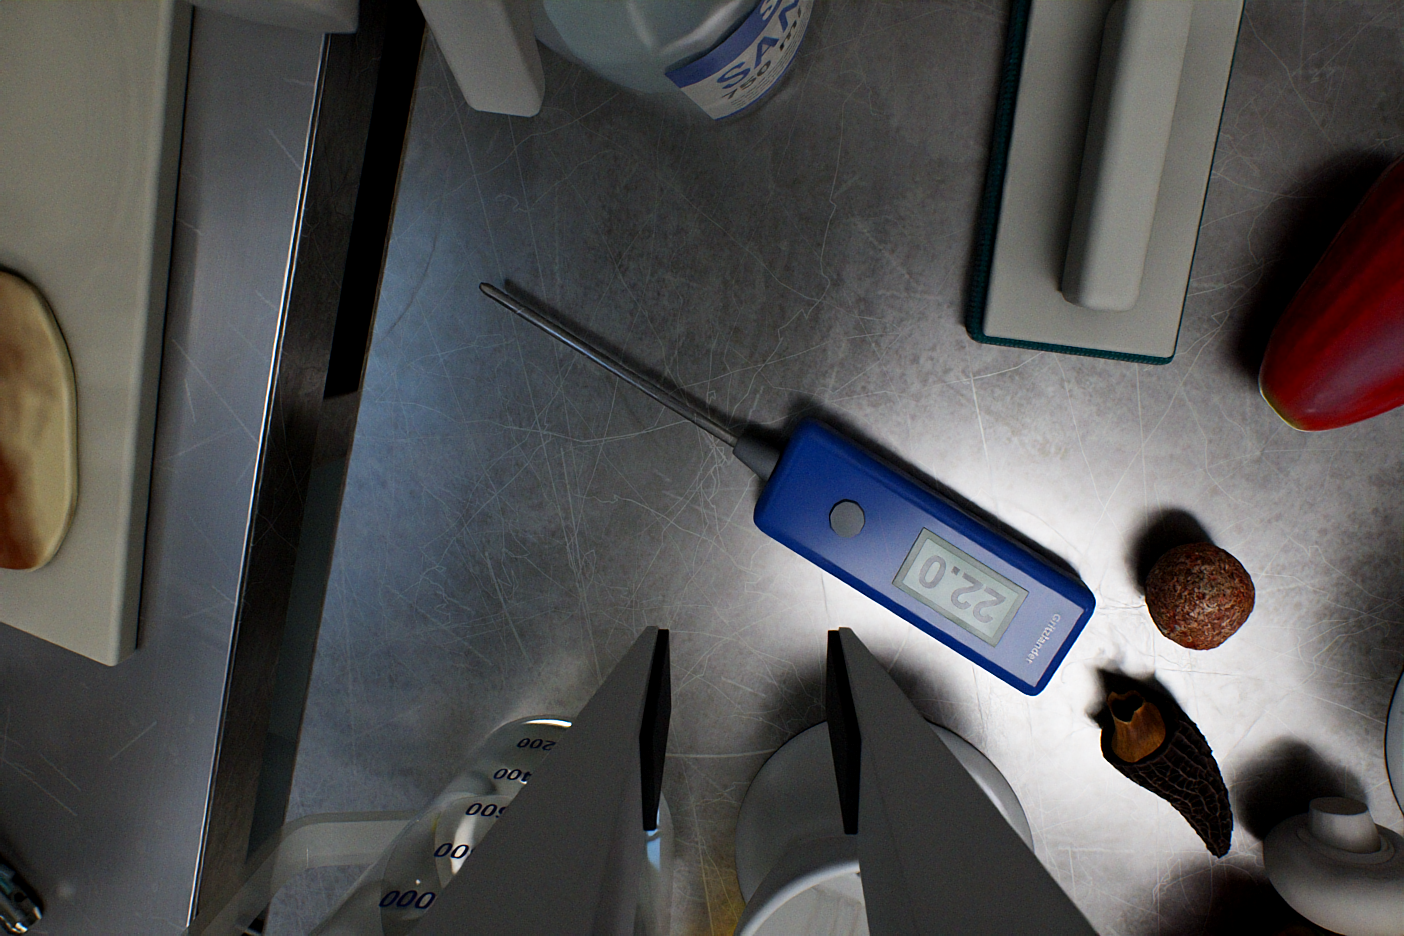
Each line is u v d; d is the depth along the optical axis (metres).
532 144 0.314
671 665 0.345
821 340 0.309
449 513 0.350
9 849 0.460
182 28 0.343
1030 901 0.090
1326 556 0.292
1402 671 0.295
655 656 0.149
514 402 0.335
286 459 0.405
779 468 0.305
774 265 0.307
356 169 0.389
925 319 0.301
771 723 0.342
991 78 0.282
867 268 0.301
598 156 0.311
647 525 0.335
